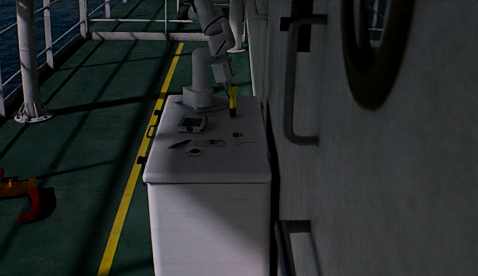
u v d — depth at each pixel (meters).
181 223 2.268
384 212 0.569
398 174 0.521
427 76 0.444
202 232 2.308
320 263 0.969
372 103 0.581
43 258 2.561
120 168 3.522
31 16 3.806
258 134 2.628
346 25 0.704
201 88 2.810
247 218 2.334
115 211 3.045
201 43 6.758
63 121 4.116
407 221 0.496
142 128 4.157
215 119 2.743
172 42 6.682
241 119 2.780
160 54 6.129
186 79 5.373
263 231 2.378
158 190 2.187
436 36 0.424
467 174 0.372
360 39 0.681
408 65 0.491
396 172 0.528
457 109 0.387
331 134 0.857
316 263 1.014
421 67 0.458
